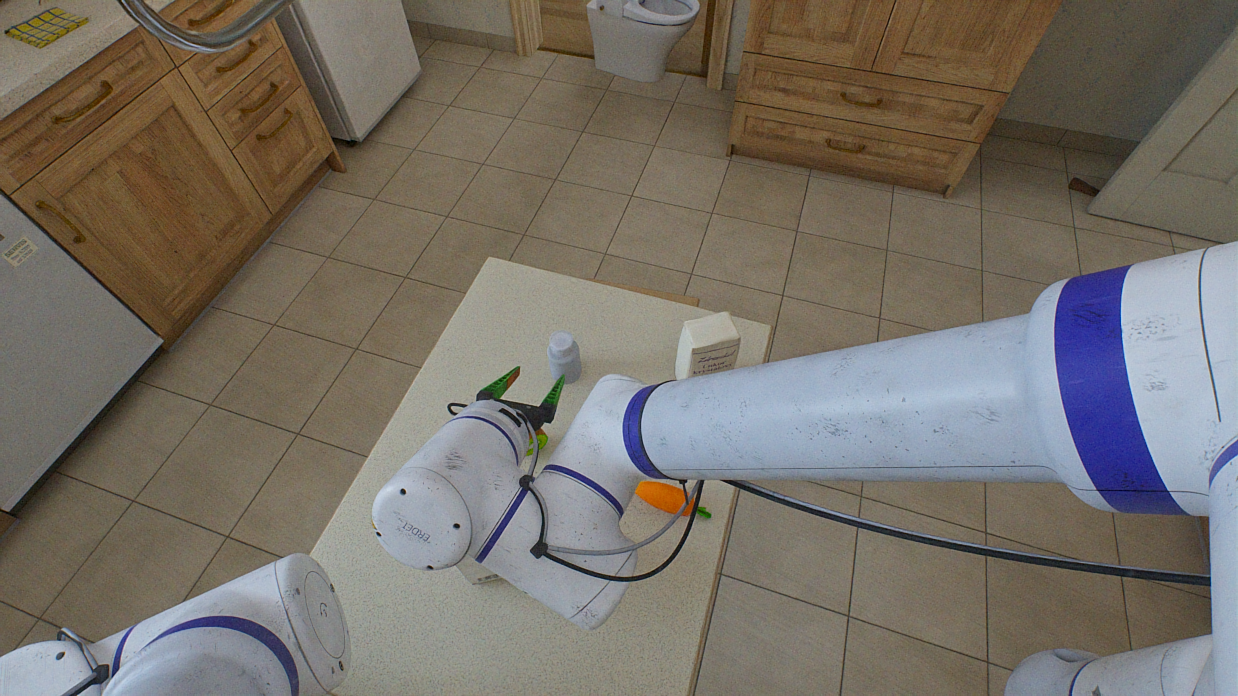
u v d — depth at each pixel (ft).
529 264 7.449
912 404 1.206
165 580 5.392
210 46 0.831
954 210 7.837
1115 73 7.604
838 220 7.776
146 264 6.066
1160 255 7.332
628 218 7.872
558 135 8.878
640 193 8.136
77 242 5.386
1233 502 0.732
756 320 6.896
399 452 3.380
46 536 5.639
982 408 1.101
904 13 6.338
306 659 2.059
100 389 5.945
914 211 7.841
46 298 5.284
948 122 7.101
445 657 2.791
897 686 4.817
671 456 1.822
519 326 3.860
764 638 5.032
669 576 2.975
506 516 1.909
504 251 7.581
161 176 5.986
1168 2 6.886
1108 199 7.496
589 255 7.515
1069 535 5.461
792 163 8.371
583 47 10.210
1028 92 8.100
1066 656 2.655
